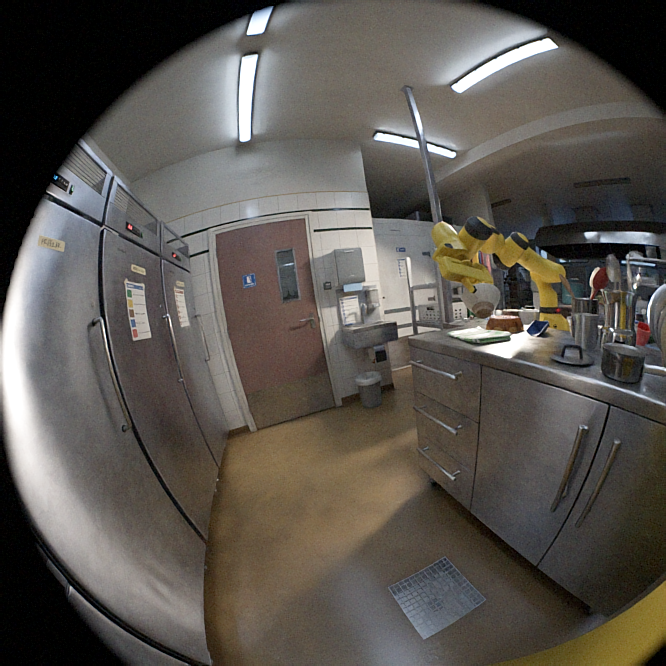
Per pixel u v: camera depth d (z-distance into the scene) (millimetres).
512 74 529
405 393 2754
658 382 296
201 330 1806
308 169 1801
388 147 2096
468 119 1416
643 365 310
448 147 2081
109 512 278
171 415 955
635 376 318
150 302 842
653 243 1636
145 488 532
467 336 893
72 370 255
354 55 522
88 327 339
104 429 389
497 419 704
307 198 1908
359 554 946
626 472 315
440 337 986
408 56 553
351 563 897
